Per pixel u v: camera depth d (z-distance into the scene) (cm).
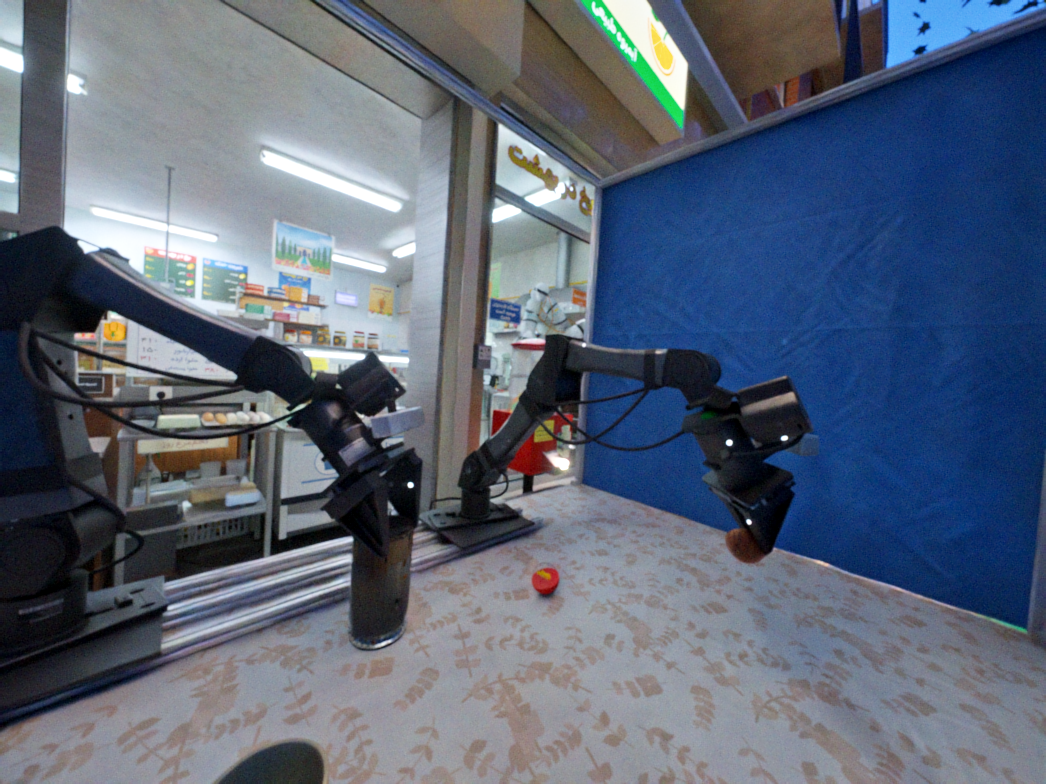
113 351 323.3
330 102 247.8
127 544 177.8
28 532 36.9
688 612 57.2
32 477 37.0
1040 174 58.5
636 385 107.9
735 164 90.4
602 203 118.7
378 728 35.9
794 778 33.9
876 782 34.0
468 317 137.5
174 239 543.0
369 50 119.0
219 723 35.4
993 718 41.7
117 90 249.9
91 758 31.7
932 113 66.9
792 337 81.3
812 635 53.7
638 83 198.0
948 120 65.7
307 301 421.2
